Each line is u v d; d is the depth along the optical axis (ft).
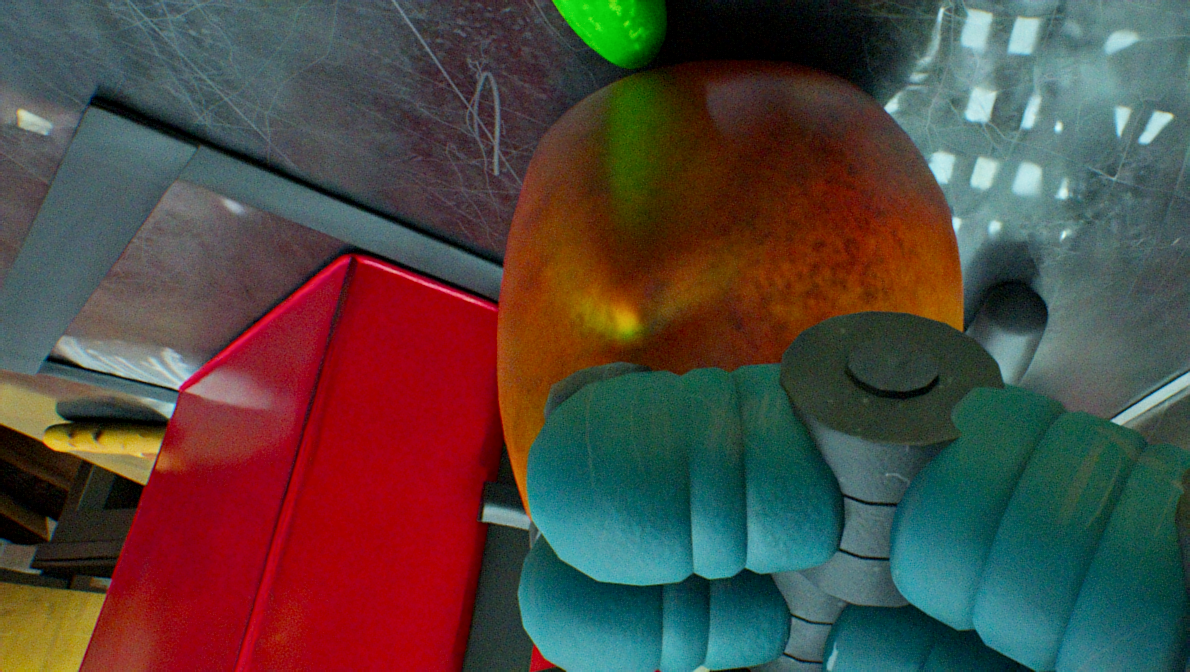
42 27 0.674
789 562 0.175
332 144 0.799
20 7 0.655
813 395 0.171
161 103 0.754
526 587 0.211
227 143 0.805
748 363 0.446
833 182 0.503
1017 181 0.803
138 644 1.058
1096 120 0.717
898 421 0.165
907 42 0.644
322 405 0.919
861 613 0.208
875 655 0.205
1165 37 0.627
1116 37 0.629
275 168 0.840
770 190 0.485
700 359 0.441
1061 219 0.860
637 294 0.450
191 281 1.088
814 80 0.555
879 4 0.611
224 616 0.872
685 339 0.447
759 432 0.167
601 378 0.190
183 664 0.908
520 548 1.017
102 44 0.688
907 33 0.636
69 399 1.577
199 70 0.711
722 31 0.643
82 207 0.911
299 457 0.887
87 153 0.812
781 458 0.167
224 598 0.890
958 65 0.664
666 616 0.207
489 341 1.079
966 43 0.642
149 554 1.190
